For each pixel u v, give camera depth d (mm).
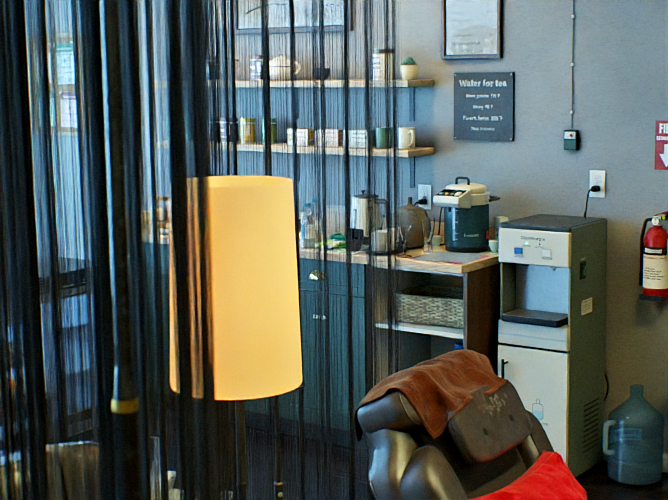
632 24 5069
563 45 5260
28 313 959
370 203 3766
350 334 3789
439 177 5708
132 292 886
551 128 5342
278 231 2749
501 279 5134
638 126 5108
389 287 3840
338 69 5968
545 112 5349
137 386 896
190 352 873
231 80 3486
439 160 5696
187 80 832
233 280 2711
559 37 5267
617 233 5223
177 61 847
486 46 5470
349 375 3798
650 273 5020
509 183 5497
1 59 937
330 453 3801
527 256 5026
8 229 966
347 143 3700
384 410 3235
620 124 5154
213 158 3494
